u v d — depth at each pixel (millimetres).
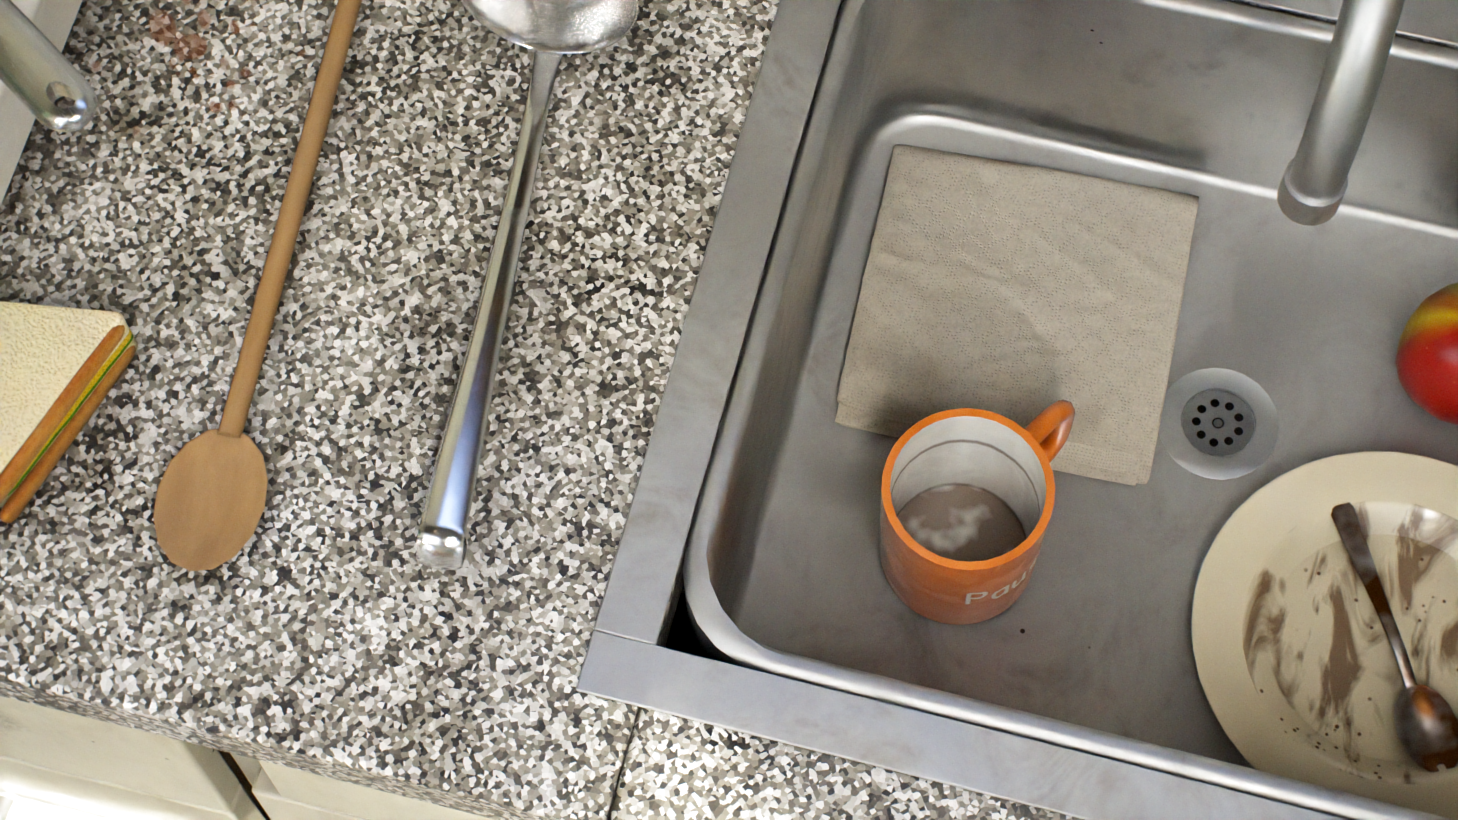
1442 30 1346
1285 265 1472
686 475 1267
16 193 1326
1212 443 1435
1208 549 1415
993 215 1480
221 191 1325
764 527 1422
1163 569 1411
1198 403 1443
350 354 1293
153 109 1342
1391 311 1462
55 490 1271
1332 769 1357
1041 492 1345
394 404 1284
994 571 1322
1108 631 1400
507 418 1281
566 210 1319
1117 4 1362
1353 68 1095
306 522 1263
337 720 1229
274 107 1341
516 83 1345
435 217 1319
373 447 1276
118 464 1275
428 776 1219
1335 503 1407
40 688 1239
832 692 1228
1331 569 1405
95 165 1331
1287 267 1472
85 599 1251
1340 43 1095
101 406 1285
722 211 1316
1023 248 1473
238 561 1257
